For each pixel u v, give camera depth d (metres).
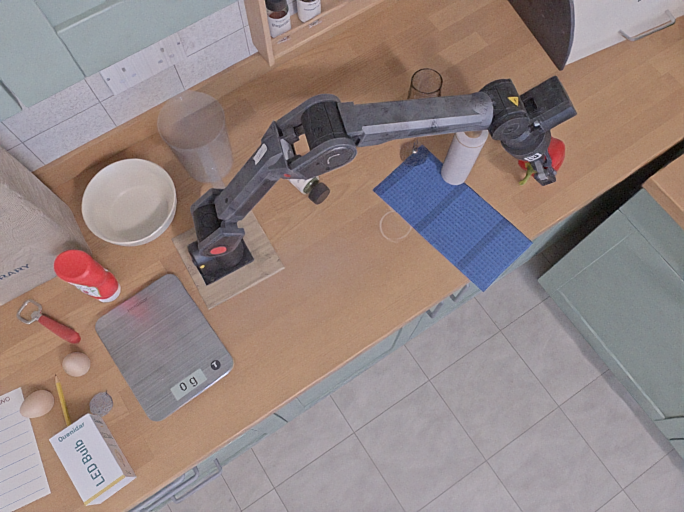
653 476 1.769
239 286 1.024
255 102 1.166
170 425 0.955
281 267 1.036
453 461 1.788
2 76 0.485
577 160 1.117
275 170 0.756
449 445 1.804
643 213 1.234
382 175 1.109
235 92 1.175
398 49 1.208
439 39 1.216
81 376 0.983
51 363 0.991
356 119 0.737
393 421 1.830
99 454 0.874
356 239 1.064
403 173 1.107
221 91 1.154
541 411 1.837
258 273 1.032
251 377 0.980
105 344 0.983
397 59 1.200
